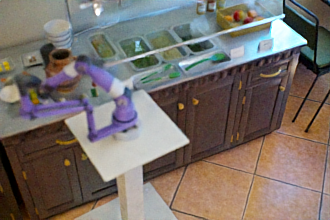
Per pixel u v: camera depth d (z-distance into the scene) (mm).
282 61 2734
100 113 2160
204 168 3058
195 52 2708
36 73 2425
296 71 3846
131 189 2312
